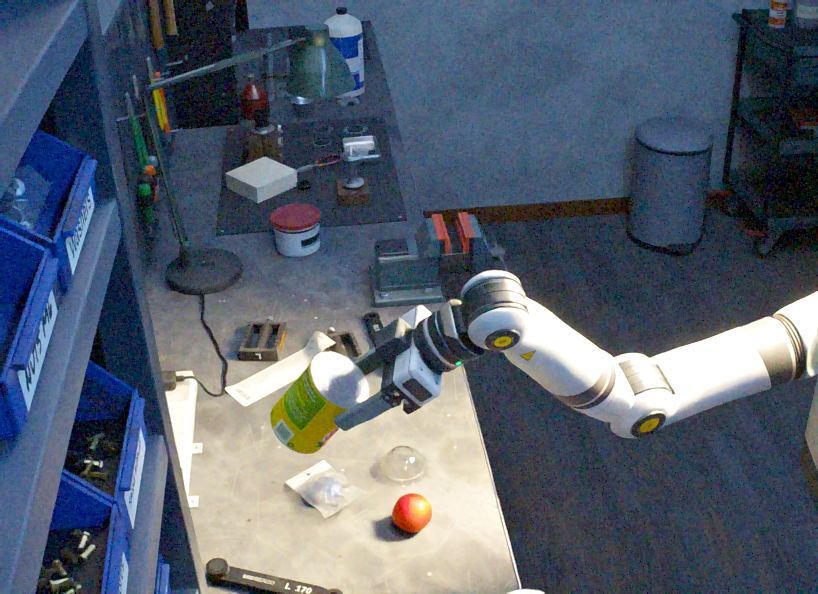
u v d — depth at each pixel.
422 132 3.765
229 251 2.121
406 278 1.965
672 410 1.261
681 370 1.282
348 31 2.767
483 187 3.914
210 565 1.380
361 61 2.844
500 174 3.892
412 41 3.571
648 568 2.470
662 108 3.808
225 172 2.480
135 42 2.107
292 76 1.852
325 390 1.131
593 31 3.615
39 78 0.423
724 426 2.915
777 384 1.303
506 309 1.033
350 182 2.305
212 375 1.789
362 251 2.139
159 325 1.928
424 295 1.959
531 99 3.737
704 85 3.771
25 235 0.466
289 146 2.597
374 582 1.378
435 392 1.078
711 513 2.620
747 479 2.721
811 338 1.284
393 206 2.298
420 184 3.880
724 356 1.277
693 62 3.716
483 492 1.522
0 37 0.455
